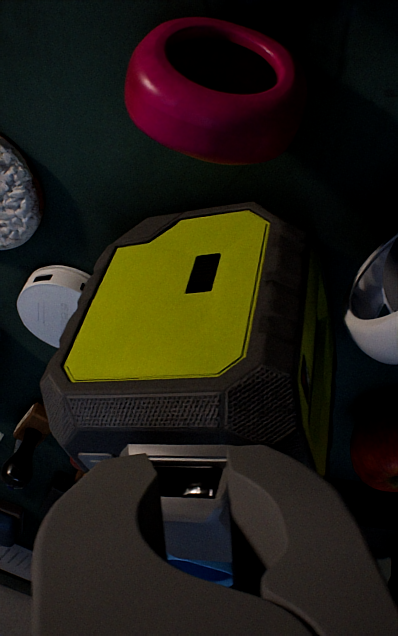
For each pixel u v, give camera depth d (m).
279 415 0.208
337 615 0.091
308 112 0.248
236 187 0.286
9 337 0.423
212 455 0.213
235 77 0.236
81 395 0.224
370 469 0.355
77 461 0.251
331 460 0.460
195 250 0.268
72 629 0.092
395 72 0.225
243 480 0.147
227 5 0.218
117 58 0.246
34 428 0.485
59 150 0.290
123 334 0.242
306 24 0.217
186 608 0.096
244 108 0.186
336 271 0.313
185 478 0.227
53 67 0.254
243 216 0.276
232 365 0.211
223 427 0.206
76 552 0.113
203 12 0.223
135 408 0.216
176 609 0.096
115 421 0.221
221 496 0.205
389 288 0.275
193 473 0.223
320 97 0.241
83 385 0.226
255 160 0.201
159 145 0.277
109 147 0.283
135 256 0.281
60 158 0.293
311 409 0.264
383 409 0.365
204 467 0.218
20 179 0.297
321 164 0.266
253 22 0.222
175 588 0.102
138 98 0.193
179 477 0.228
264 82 0.233
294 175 0.274
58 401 0.232
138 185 0.297
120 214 0.314
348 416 0.410
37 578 0.106
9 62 0.255
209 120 0.186
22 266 0.362
